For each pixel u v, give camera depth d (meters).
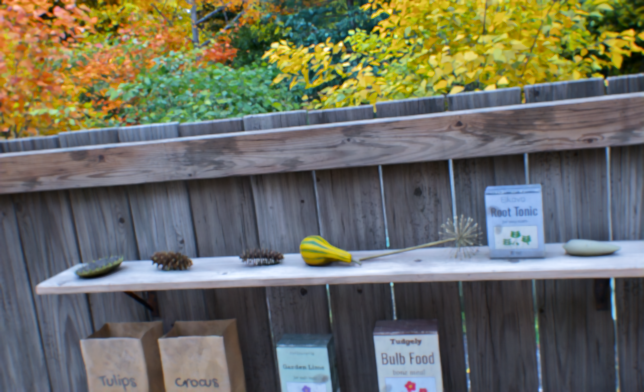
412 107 1.291
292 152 1.332
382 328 1.274
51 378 1.647
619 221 1.243
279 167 1.345
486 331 1.350
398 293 1.380
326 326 1.436
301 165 1.333
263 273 1.263
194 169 1.393
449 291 1.352
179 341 1.339
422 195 1.323
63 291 1.355
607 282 1.189
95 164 1.448
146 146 1.409
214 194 1.436
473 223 1.309
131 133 1.453
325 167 1.321
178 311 1.520
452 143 1.250
